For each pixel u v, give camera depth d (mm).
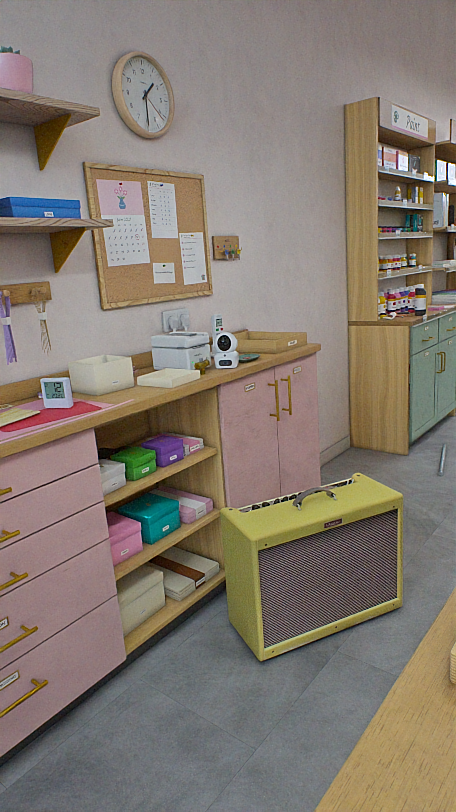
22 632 1409
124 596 1796
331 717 1556
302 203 2965
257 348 2308
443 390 3884
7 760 1493
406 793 369
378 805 363
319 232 3136
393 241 3941
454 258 4725
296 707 1600
